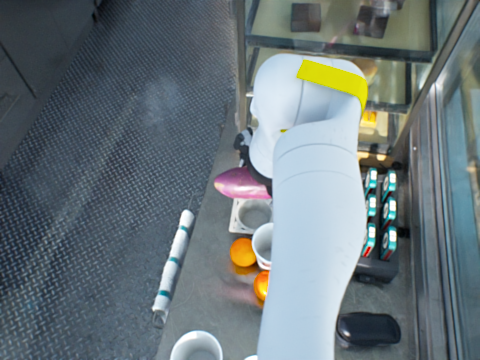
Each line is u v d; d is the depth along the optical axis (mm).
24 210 2096
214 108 2443
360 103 357
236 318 869
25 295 1857
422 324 795
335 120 336
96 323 1778
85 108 2470
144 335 1743
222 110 2432
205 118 2401
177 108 2451
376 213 934
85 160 2257
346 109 344
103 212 2074
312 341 221
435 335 752
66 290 1861
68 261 1937
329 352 218
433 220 870
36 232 2025
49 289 1867
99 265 1920
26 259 1950
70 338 1750
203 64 2655
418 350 790
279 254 277
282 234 285
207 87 2541
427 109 1039
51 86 2525
